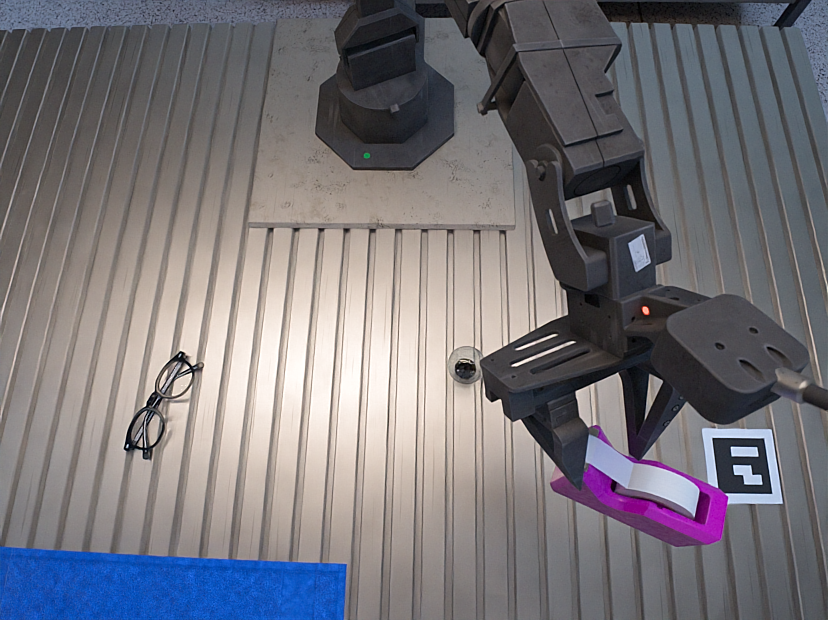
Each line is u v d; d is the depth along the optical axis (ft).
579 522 1.987
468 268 2.319
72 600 1.927
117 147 2.580
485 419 2.115
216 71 2.694
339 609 1.902
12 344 2.261
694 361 0.701
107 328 2.273
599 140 0.842
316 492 2.044
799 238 2.327
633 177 0.910
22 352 2.282
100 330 2.293
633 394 1.156
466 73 2.584
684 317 0.746
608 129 0.839
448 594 1.957
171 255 2.374
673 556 1.940
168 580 1.943
